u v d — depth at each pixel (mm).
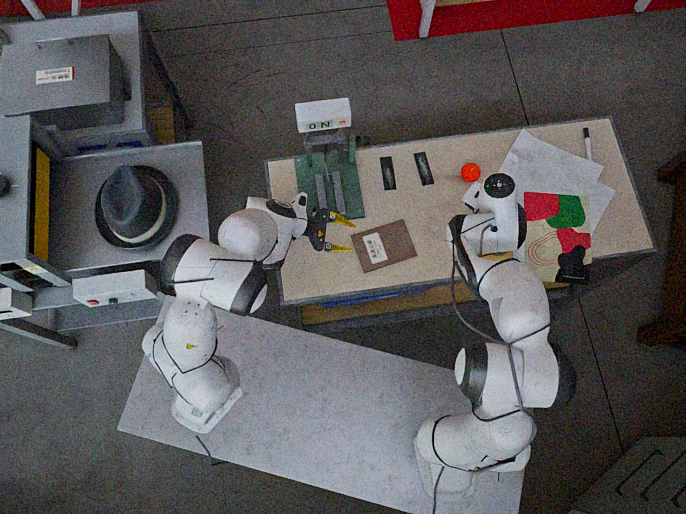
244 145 2713
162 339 1166
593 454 2277
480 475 1575
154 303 2252
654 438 2055
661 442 1982
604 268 2017
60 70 1787
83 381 2351
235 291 1081
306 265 1728
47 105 1746
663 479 1736
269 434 1605
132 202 1570
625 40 2929
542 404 1005
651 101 2812
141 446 2272
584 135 1872
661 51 2909
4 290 1618
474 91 2821
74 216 1677
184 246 1091
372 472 1575
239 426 1611
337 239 1756
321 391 1644
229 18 2952
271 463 1580
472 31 2937
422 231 1767
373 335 2424
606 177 1833
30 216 1564
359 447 1596
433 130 2748
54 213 1679
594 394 2352
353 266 1728
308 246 1748
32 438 2278
